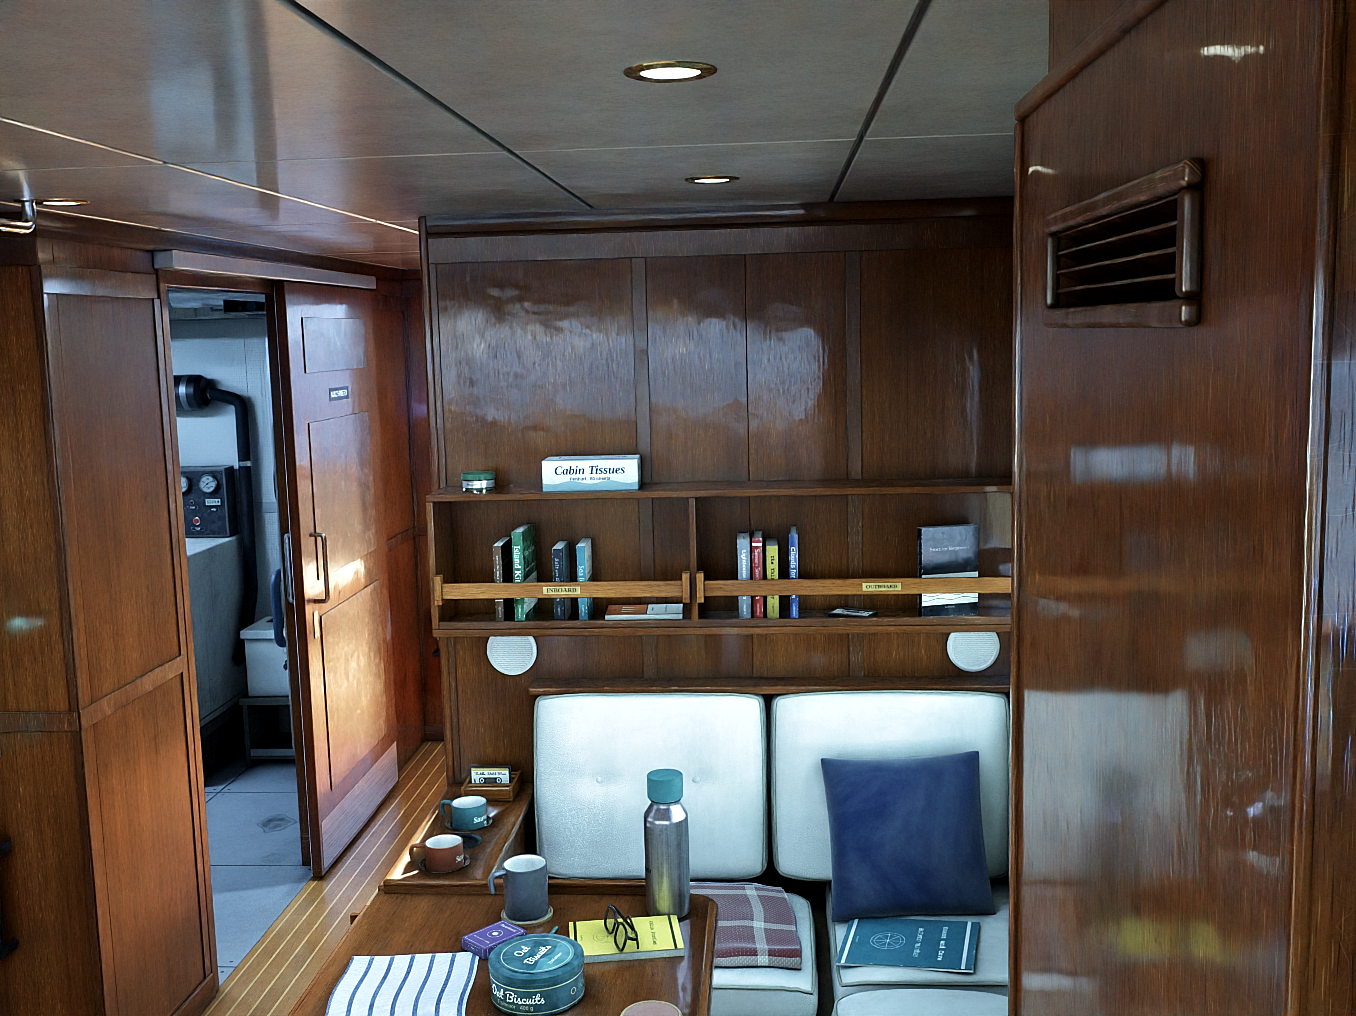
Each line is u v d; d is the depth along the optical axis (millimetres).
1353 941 479
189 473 5513
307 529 4189
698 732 3050
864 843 2880
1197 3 580
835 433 3069
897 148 2116
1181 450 613
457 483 3150
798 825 3043
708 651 3159
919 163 2320
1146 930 685
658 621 2977
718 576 3134
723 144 2022
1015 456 1010
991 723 3014
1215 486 567
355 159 2078
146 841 3182
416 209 2910
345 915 4011
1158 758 658
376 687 4872
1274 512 500
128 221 3014
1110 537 744
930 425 3051
